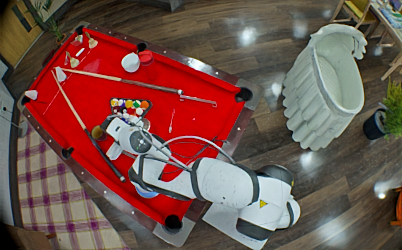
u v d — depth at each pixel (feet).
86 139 3.748
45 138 3.602
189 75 4.314
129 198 3.211
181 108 4.015
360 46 4.435
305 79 5.344
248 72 7.350
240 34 8.119
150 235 5.200
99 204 5.492
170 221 3.510
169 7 8.720
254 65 7.479
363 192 5.540
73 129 3.830
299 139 6.164
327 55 5.787
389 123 5.325
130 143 1.907
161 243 5.115
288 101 6.503
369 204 5.342
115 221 5.311
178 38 8.030
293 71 6.120
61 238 4.846
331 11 9.207
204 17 8.553
